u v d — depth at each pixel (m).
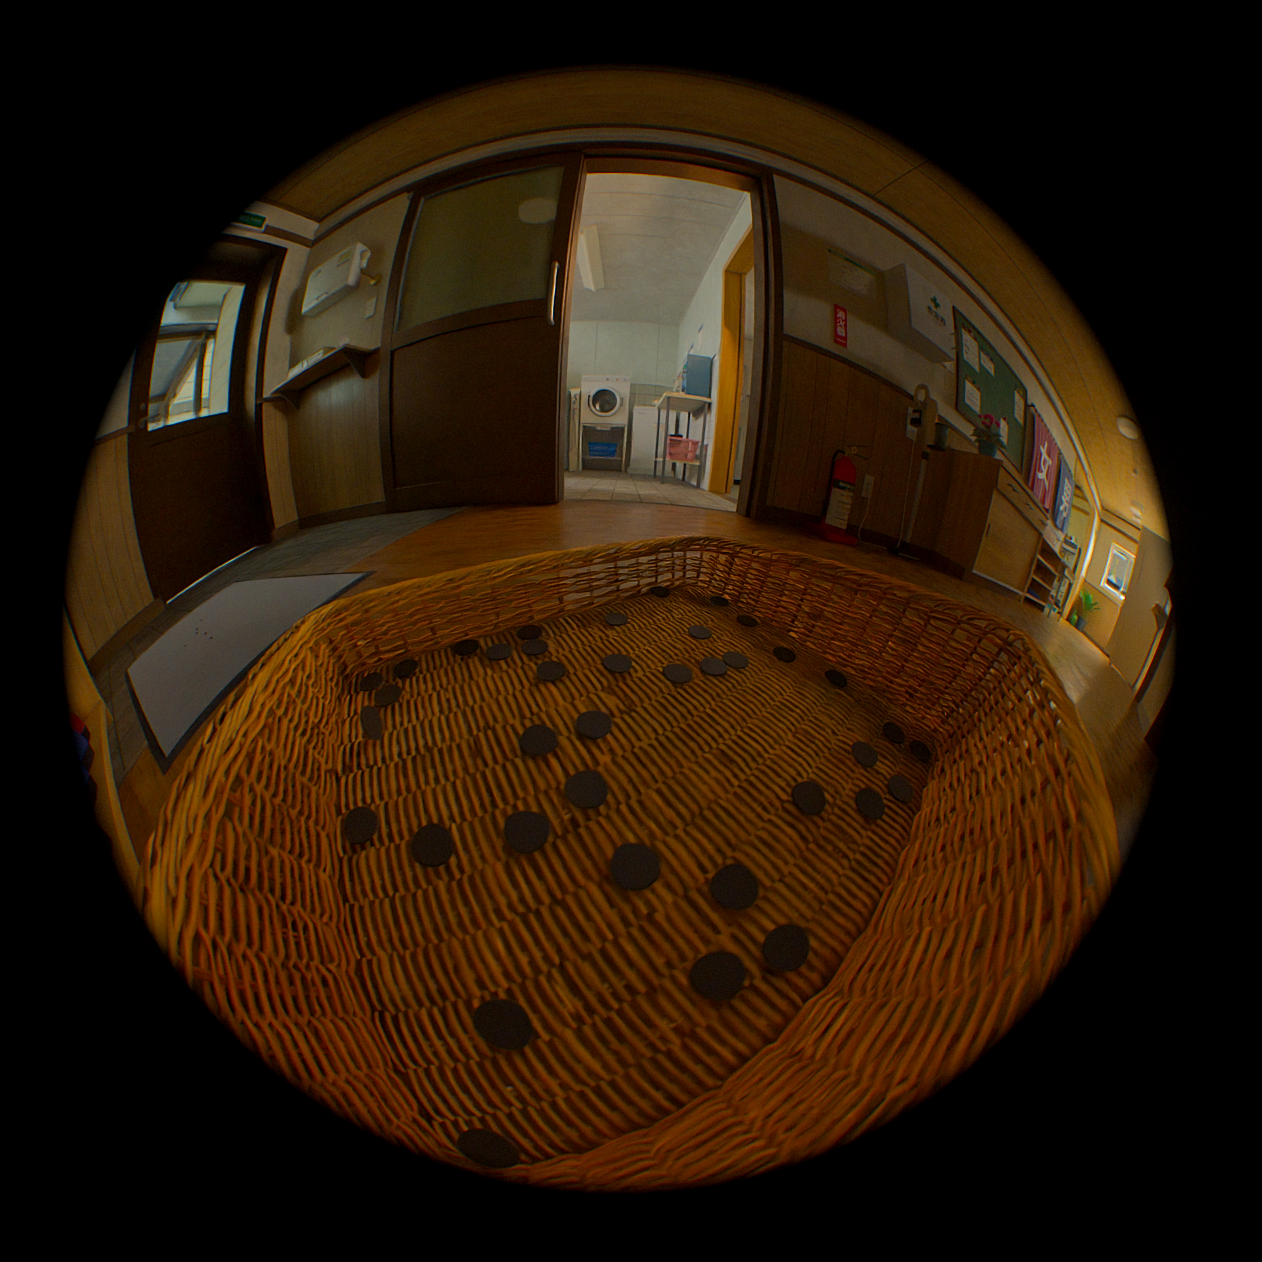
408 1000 0.054
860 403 0.963
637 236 1.232
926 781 0.172
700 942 0.105
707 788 0.196
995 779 0.083
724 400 1.901
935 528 1.229
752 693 0.282
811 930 0.100
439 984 0.069
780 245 0.539
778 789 0.190
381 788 0.163
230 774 0.058
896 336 0.693
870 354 0.808
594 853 0.153
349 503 1.238
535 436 1.116
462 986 0.072
